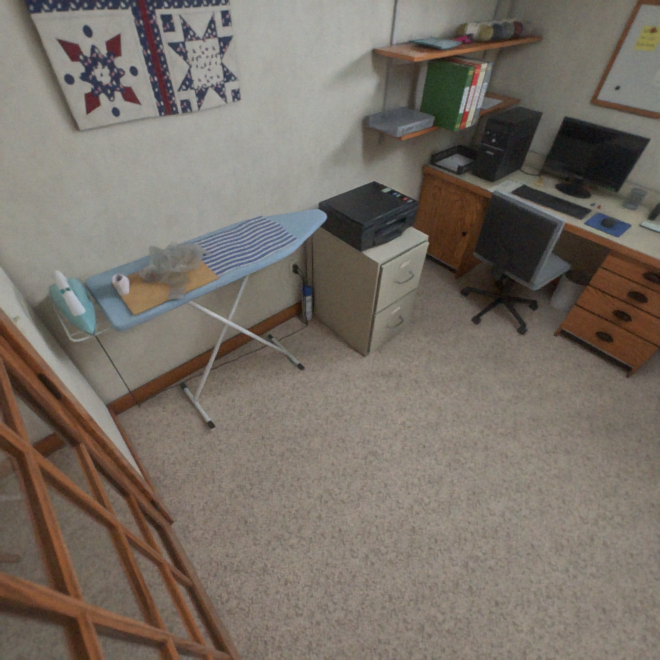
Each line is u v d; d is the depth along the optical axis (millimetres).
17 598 325
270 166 1789
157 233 1597
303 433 1953
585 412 2095
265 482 1767
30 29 1027
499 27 2009
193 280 1433
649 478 1834
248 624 1392
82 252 1437
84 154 1268
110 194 1390
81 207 1350
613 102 2156
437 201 2704
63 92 1131
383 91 2003
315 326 2518
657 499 1763
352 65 1783
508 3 2282
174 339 1987
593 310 2227
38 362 834
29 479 512
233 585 1477
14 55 1034
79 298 1273
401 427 1995
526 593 1485
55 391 886
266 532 1615
